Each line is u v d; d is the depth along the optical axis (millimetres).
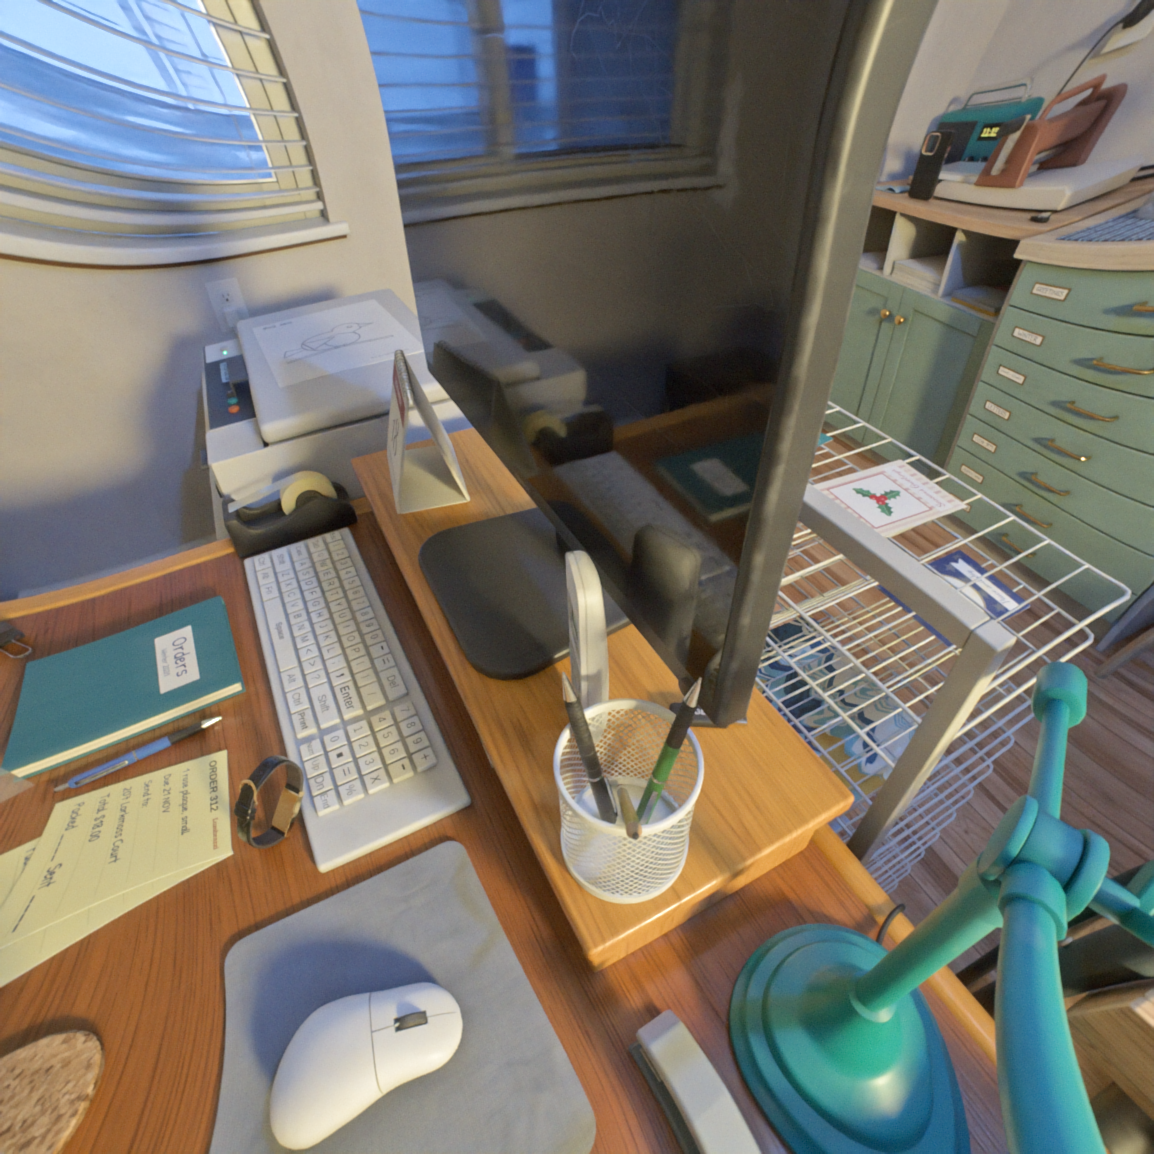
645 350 285
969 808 1293
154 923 454
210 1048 401
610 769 448
